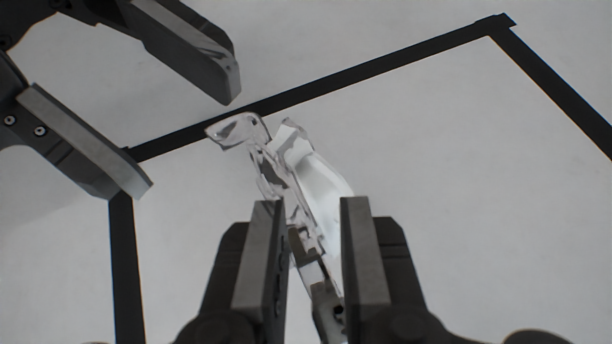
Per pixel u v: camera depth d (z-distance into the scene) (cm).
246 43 58.9
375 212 41.0
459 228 38.7
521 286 34.9
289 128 12.9
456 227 38.8
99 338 38.5
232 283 8.2
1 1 12.9
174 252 42.2
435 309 35.1
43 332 39.7
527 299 34.3
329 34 57.0
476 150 43.0
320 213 12.5
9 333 40.2
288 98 51.5
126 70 60.1
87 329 39.2
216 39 12.8
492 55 49.9
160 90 56.4
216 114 52.1
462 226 38.7
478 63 49.6
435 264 37.2
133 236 44.1
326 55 54.7
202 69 12.7
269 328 7.4
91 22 15.2
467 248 37.5
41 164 52.4
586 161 40.3
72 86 60.2
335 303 9.2
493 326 33.6
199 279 40.2
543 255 36.0
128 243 43.7
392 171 43.3
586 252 35.5
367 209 9.5
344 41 55.7
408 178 42.5
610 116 42.6
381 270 7.8
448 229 38.8
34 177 51.3
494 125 44.3
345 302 9.3
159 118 53.4
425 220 39.7
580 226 36.9
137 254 42.8
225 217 43.5
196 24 13.0
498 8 54.4
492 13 54.0
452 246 37.9
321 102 50.3
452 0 56.8
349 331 8.0
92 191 11.6
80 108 57.1
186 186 46.6
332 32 57.1
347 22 57.8
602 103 43.6
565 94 45.0
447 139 44.4
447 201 40.4
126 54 62.2
